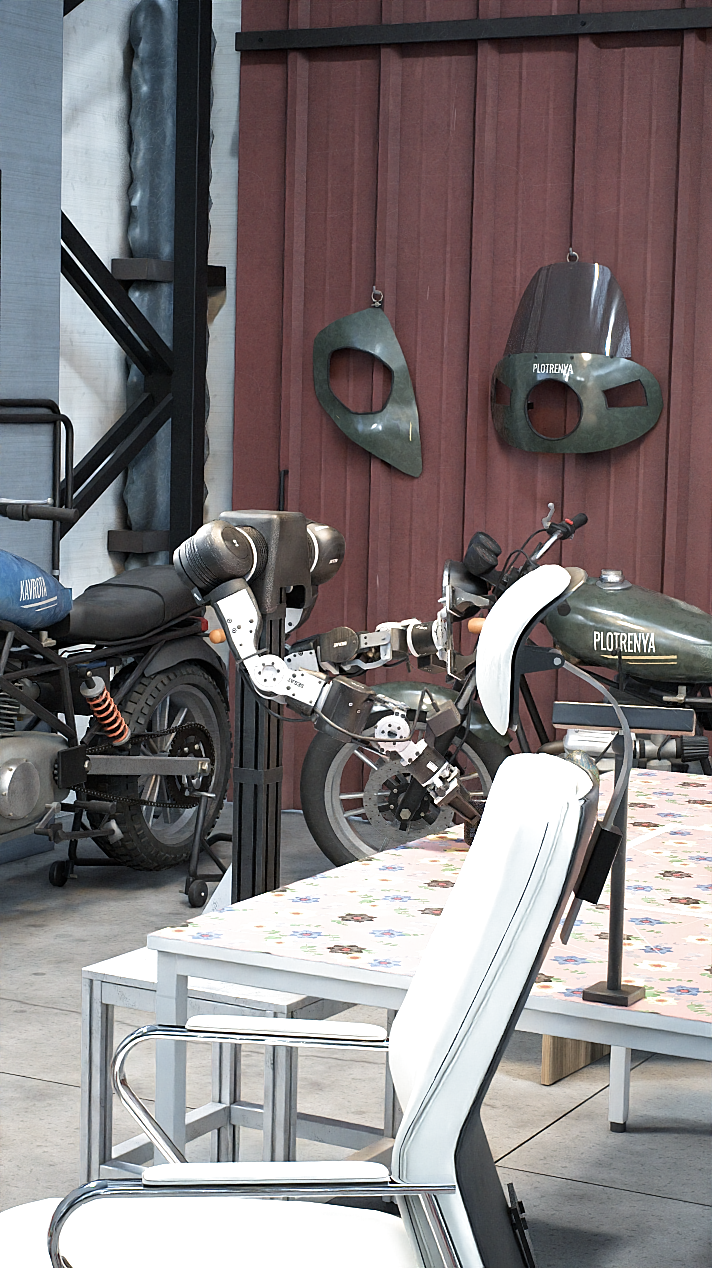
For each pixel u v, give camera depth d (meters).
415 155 7.652
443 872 3.620
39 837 7.278
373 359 7.749
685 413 7.279
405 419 7.703
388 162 7.662
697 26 7.127
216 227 8.395
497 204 7.534
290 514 3.980
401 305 7.718
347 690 3.785
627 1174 4.445
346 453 7.854
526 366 7.336
